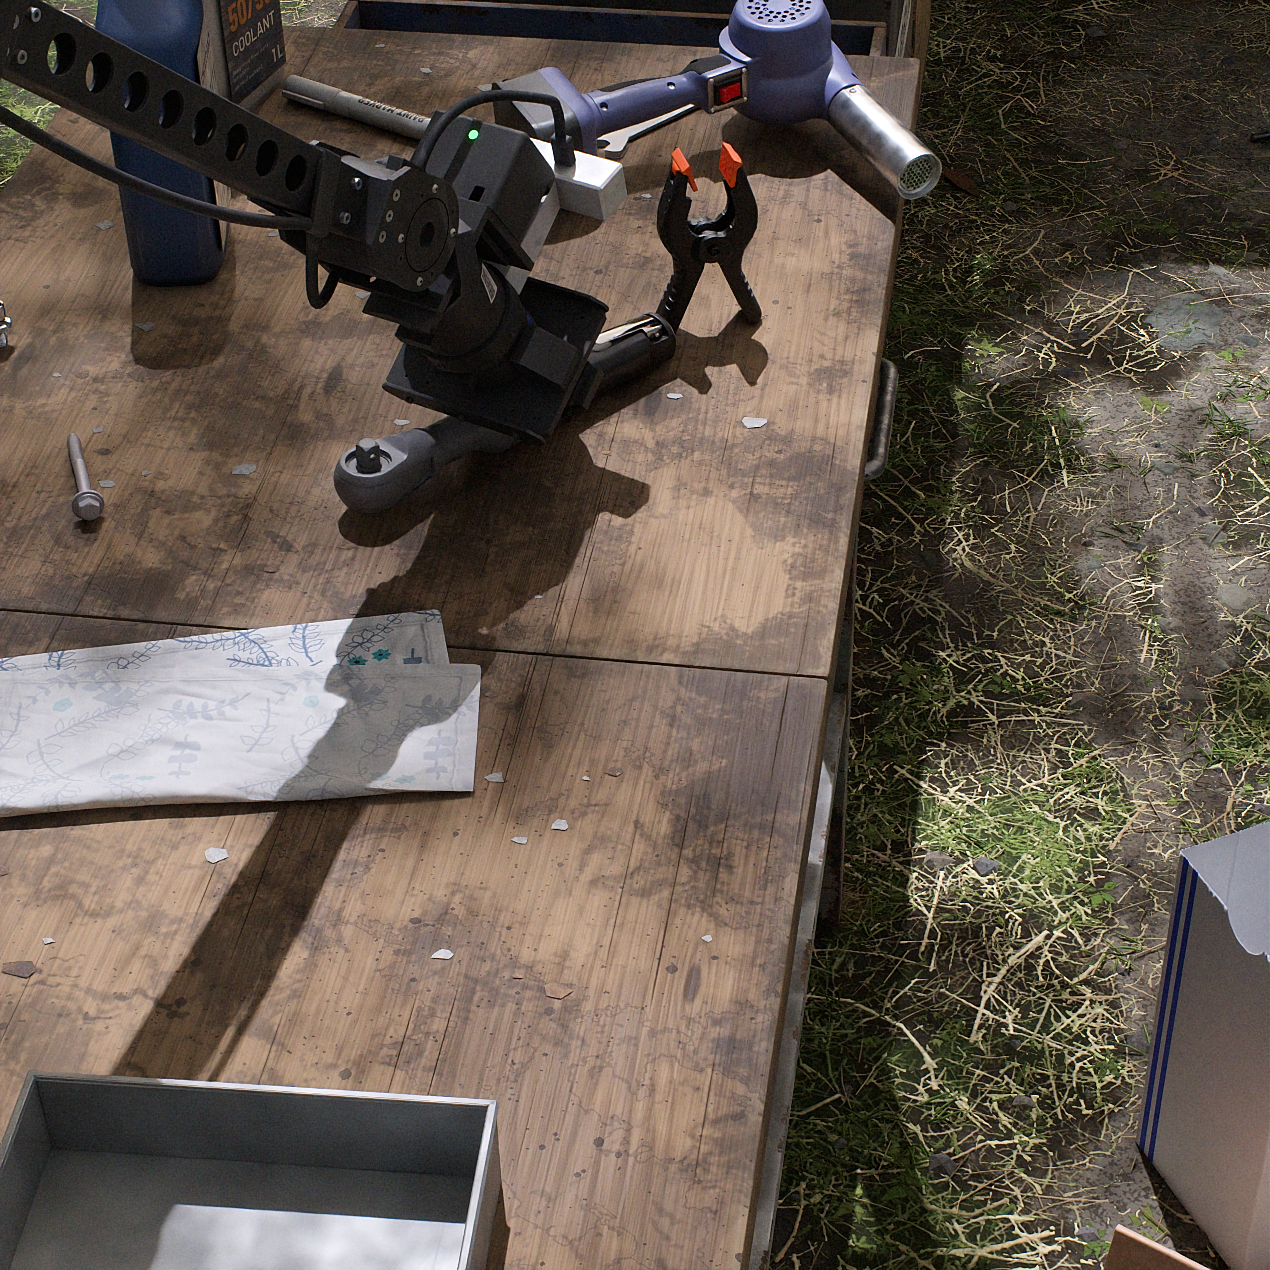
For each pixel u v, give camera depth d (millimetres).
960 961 2388
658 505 1504
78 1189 1117
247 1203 1109
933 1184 2187
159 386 1611
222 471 1539
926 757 2608
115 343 1651
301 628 1419
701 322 1658
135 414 1588
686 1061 1171
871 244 1731
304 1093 1095
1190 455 3004
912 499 2952
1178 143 3595
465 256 1389
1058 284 3310
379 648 1404
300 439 1563
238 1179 1119
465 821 1298
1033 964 2383
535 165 1425
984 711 2662
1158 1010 2113
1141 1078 2274
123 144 1635
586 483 1523
